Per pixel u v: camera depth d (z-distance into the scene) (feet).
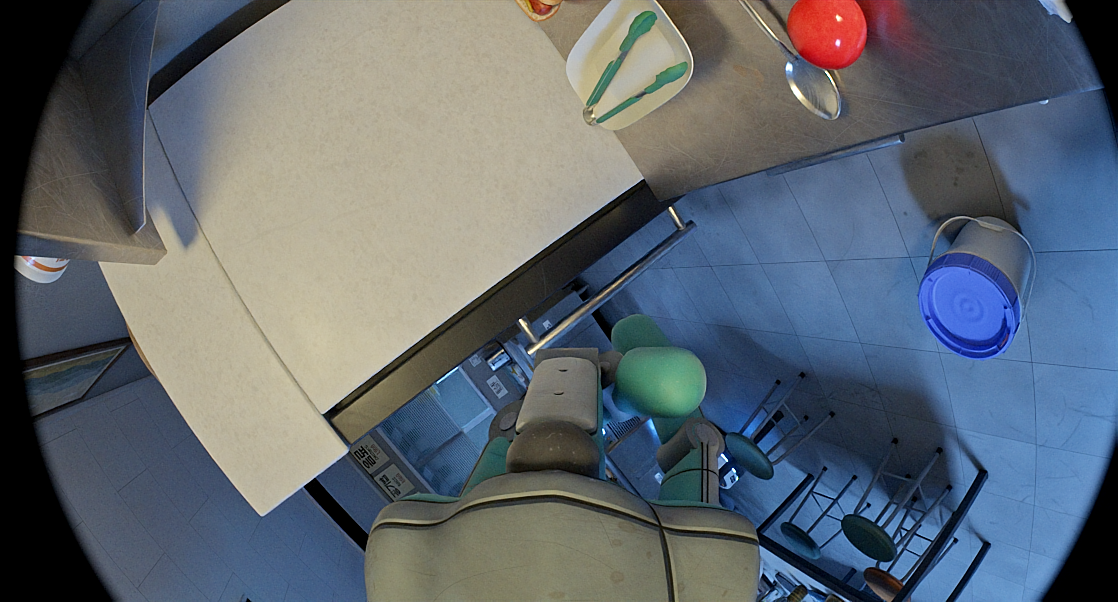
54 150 0.750
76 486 3.023
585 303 2.249
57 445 3.030
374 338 1.885
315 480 10.172
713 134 1.528
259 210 1.721
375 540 0.280
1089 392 2.714
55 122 0.776
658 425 0.564
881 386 5.901
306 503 9.039
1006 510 4.408
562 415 0.323
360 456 13.643
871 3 0.781
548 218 2.118
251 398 1.704
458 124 1.990
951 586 6.419
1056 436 3.279
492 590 0.222
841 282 5.560
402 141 1.915
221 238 1.664
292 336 1.772
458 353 1.996
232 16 1.663
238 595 4.747
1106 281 2.239
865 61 0.894
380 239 1.893
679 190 1.911
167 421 5.929
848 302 5.644
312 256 1.801
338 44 1.807
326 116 1.806
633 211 2.244
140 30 1.102
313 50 1.771
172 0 1.239
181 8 1.326
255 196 1.713
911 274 4.457
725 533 0.280
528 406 0.342
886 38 0.808
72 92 0.919
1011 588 4.688
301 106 1.767
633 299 12.075
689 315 9.965
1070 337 2.802
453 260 1.990
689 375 0.432
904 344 5.093
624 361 0.468
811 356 7.059
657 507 0.290
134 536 3.560
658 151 1.858
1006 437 4.053
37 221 0.607
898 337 5.132
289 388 1.763
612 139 2.212
